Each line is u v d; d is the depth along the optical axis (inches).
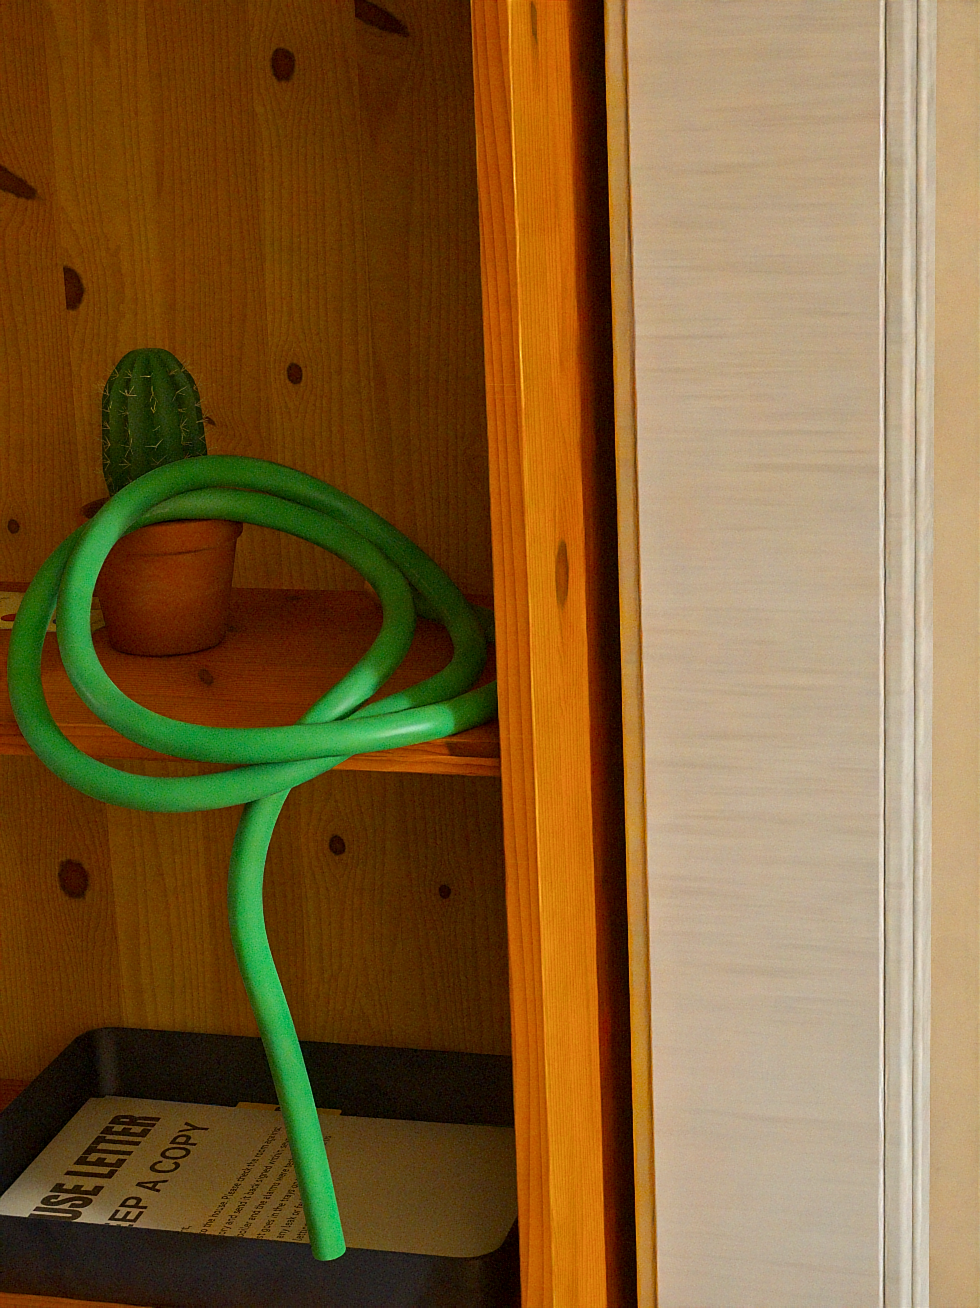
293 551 61.68
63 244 61.11
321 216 59.35
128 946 65.62
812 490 50.45
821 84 48.40
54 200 60.88
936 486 58.58
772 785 52.24
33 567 63.51
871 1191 54.01
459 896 62.95
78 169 60.53
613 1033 56.67
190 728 49.29
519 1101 51.22
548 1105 51.12
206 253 60.28
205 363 61.00
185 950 65.24
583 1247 54.50
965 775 60.17
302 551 61.62
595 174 52.37
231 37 58.78
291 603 60.56
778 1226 54.76
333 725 48.95
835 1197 54.26
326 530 54.81
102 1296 56.01
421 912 63.32
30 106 60.42
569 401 50.87
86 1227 55.49
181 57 59.20
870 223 48.84
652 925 53.69
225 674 54.99
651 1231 55.83
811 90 48.48
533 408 48.17
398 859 63.10
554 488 49.92
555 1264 52.10
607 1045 56.12
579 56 50.74
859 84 48.23
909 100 48.38
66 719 52.27
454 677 51.51
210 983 65.31
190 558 55.71
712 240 49.67
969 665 59.47
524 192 47.03
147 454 55.62
